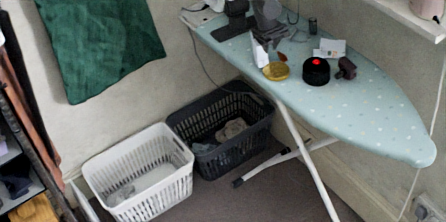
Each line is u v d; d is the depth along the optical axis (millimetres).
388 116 1262
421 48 1224
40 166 1540
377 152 1211
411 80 1338
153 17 1982
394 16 1029
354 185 1951
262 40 1332
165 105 2326
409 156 1158
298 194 2178
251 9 1736
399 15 1010
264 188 2240
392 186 1719
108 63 1901
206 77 2356
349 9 1435
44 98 1940
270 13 1223
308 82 1404
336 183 2086
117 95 2136
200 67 2295
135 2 1801
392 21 1280
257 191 2237
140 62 2006
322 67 1369
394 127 1231
